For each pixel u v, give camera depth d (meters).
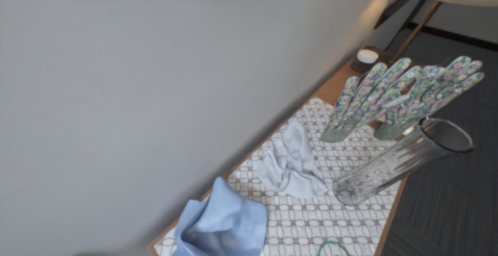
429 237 0.995
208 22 0.178
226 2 0.180
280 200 0.376
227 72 0.243
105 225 0.237
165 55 0.164
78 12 0.108
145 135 0.200
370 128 0.513
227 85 0.260
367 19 0.667
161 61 0.165
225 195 0.316
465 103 1.750
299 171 0.383
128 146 0.192
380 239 0.335
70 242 0.208
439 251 0.953
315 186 0.390
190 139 0.268
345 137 0.458
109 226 0.244
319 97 0.605
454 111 1.672
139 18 0.133
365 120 0.396
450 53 2.430
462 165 1.297
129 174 0.216
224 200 0.309
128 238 0.299
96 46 0.123
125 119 0.171
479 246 0.970
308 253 0.317
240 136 0.405
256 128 0.452
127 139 0.186
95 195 0.196
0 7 0.088
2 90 0.103
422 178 1.226
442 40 2.700
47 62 0.110
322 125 0.517
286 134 0.487
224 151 0.387
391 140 0.485
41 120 0.124
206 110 0.257
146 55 0.152
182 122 0.233
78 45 0.116
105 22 0.120
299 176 0.368
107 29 0.123
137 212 0.275
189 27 0.166
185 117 0.232
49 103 0.122
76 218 0.195
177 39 0.164
